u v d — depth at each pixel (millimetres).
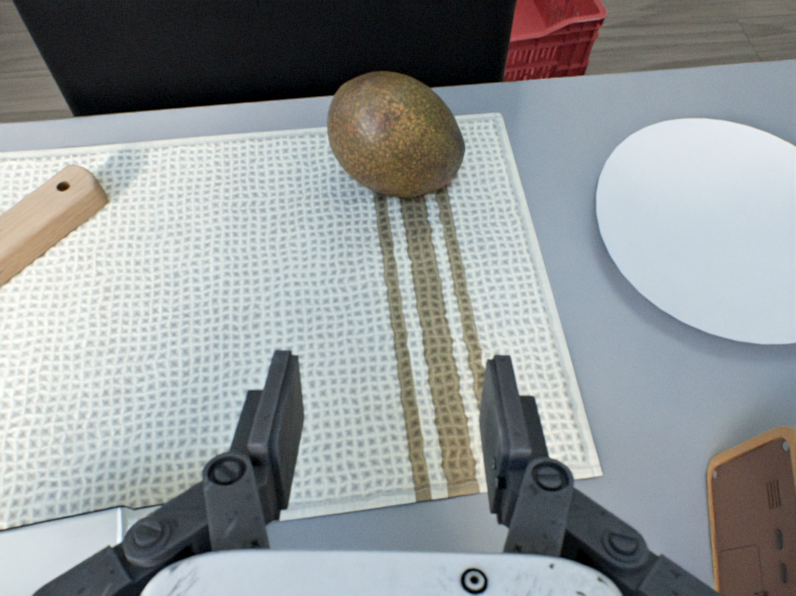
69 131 426
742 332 355
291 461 175
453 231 392
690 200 409
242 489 142
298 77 534
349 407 336
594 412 341
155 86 528
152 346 350
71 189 373
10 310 358
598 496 320
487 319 363
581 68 1410
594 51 1551
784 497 256
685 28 1601
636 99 454
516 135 435
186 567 119
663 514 316
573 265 386
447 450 327
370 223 393
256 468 154
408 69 537
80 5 465
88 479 315
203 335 354
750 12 1639
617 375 352
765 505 268
